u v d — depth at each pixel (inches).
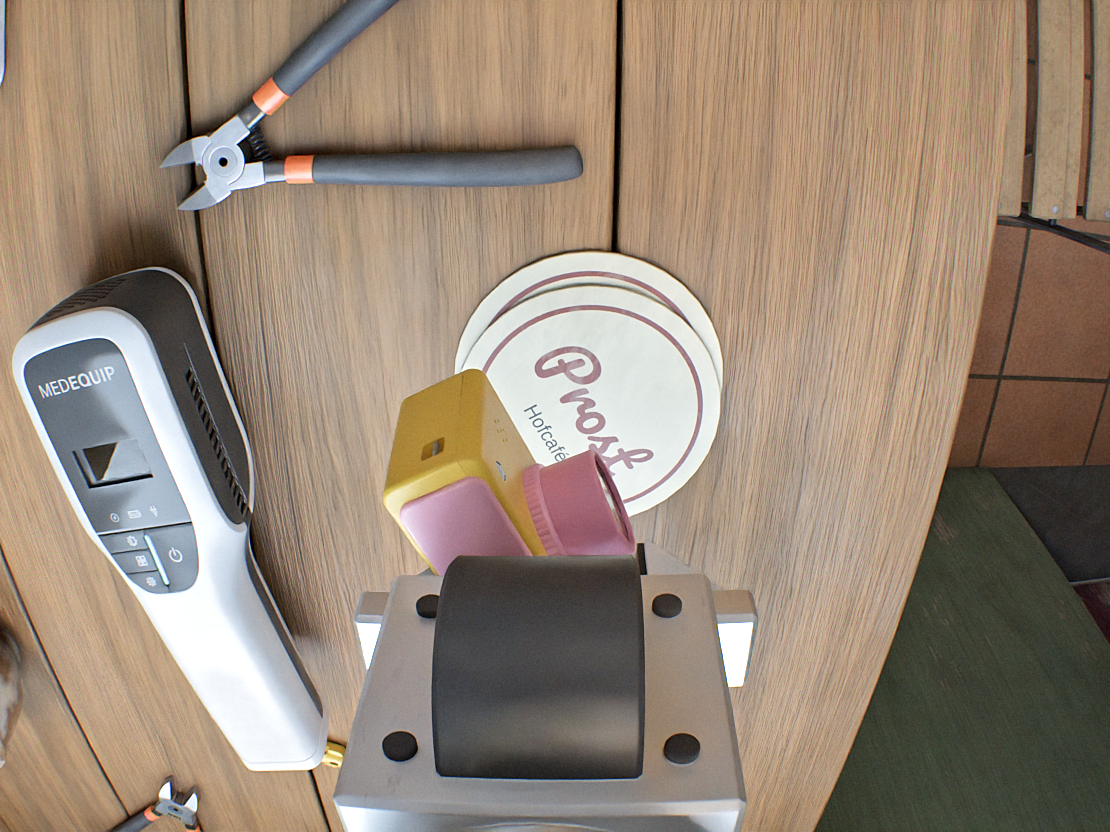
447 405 8.14
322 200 11.13
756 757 16.36
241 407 12.66
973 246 11.14
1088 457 46.75
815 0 9.64
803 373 12.21
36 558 14.35
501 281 11.66
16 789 18.69
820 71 10.11
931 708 30.25
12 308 11.88
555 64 10.24
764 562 13.86
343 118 10.59
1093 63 19.85
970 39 9.68
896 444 12.75
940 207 10.90
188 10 9.81
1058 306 41.96
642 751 4.92
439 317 11.93
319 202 11.15
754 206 11.05
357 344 12.14
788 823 17.67
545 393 12.31
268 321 11.99
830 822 25.81
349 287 11.73
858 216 11.04
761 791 16.97
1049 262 40.74
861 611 14.41
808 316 11.78
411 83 10.37
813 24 9.81
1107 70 19.76
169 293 10.78
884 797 26.50
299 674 13.38
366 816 4.89
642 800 4.78
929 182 10.74
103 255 11.48
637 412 12.43
